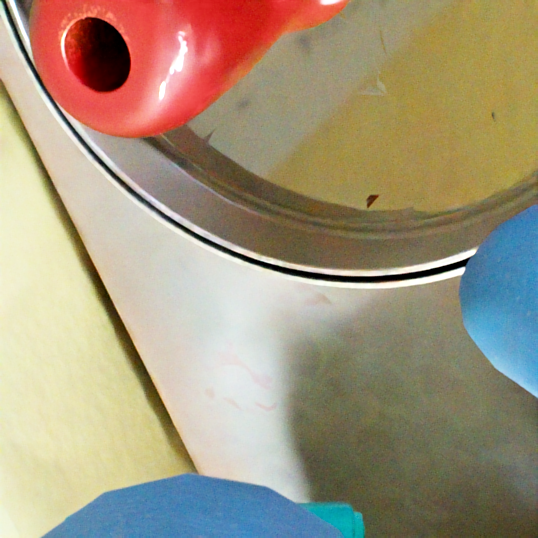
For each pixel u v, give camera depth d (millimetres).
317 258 256
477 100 240
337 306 279
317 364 288
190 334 300
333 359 286
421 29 238
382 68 245
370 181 257
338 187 260
